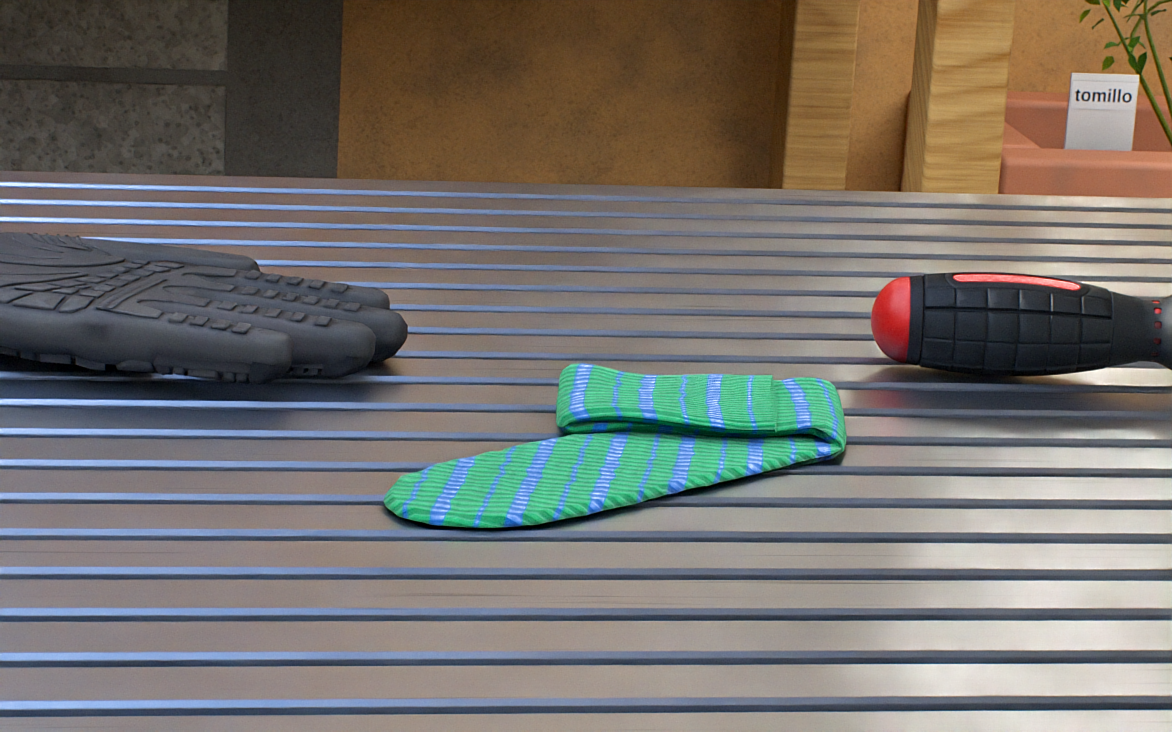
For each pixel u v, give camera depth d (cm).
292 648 86.7
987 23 188.3
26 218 135.8
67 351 110.7
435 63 231.4
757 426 106.7
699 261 135.2
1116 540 101.2
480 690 84.4
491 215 141.6
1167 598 95.3
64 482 99.9
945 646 90.0
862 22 235.6
